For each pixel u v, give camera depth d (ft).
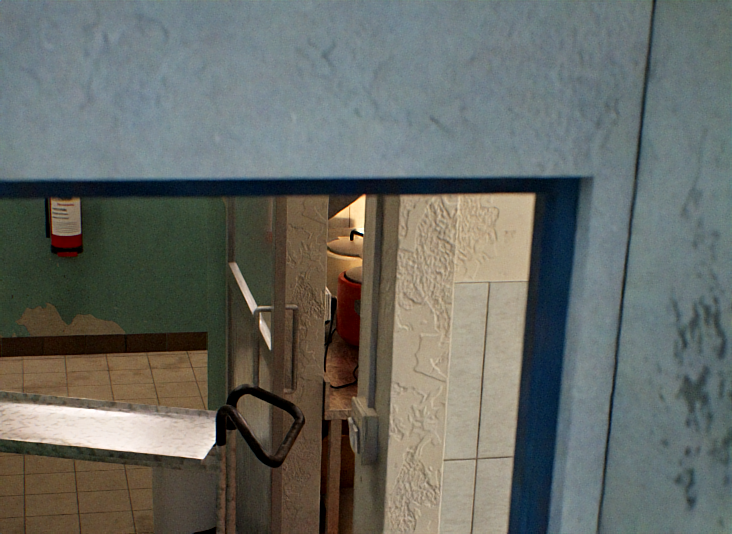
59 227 22.574
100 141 5.194
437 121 5.448
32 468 19.669
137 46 5.102
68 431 13.158
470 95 5.440
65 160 5.190
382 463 10.230
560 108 5.538
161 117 5.211
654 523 5.716
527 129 5.539
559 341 6.067
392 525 10.271
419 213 9.462
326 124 5.356
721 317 5.073
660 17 5.448
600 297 5.871
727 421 5.065
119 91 5.145
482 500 10.672
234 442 13.255
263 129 5.310
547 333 6.040
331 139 5.381
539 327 6.022
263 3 5.146
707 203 5.138
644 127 5.652
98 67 5.098
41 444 12.733
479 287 10.042
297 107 5.309
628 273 5.854
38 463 19.830
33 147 5.149
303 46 5.233
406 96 5.386
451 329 9.823
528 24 5.390
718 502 5.161
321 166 5.410
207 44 5.154
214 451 13.300
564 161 5.621
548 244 5.894
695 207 5.246
